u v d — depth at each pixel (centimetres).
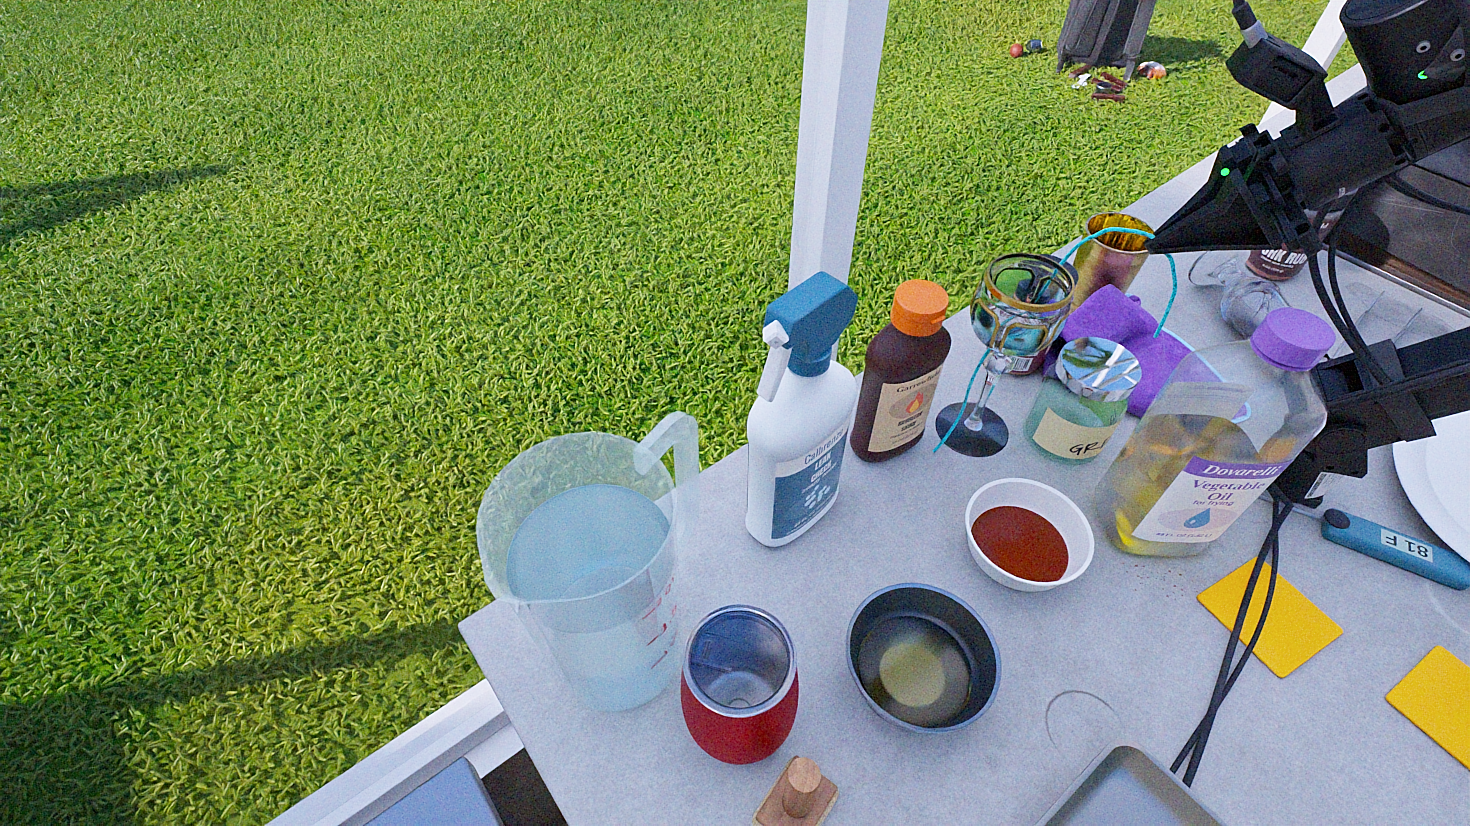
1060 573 64.8
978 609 64.6
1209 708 58.5
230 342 216.6
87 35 357.2
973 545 63.2
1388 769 55.9
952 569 67.2
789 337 48.8
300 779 137.4
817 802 52.7
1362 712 58.7
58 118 303.2
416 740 95.8
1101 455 75.6
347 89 318.2
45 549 170.5
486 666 61.6
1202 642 62.6
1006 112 302.7
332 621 158.7
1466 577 64.6
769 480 60.0
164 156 285.2
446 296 228.5
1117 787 55.1
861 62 64.5
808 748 57.2
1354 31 44.3
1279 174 49.6
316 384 203.1
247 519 175.6
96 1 383.2
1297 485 69.9
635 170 273.6
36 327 218.9
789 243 245.9
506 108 307.8
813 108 68.7
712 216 254.7
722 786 55.4
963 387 81.9
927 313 60.3
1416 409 59.2
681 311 222.1
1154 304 90.8
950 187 265.1
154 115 303.1
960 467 74.7
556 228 252.8
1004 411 79.6
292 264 239.5
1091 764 53.9
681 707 59.3
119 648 155.1
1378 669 61.0
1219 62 330.7
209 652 153.9
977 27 355.2
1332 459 64.9
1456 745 56.7
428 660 152.5
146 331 218.2
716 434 191.6
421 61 337.9
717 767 56.3
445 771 56.2
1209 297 91.6
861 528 70.1
